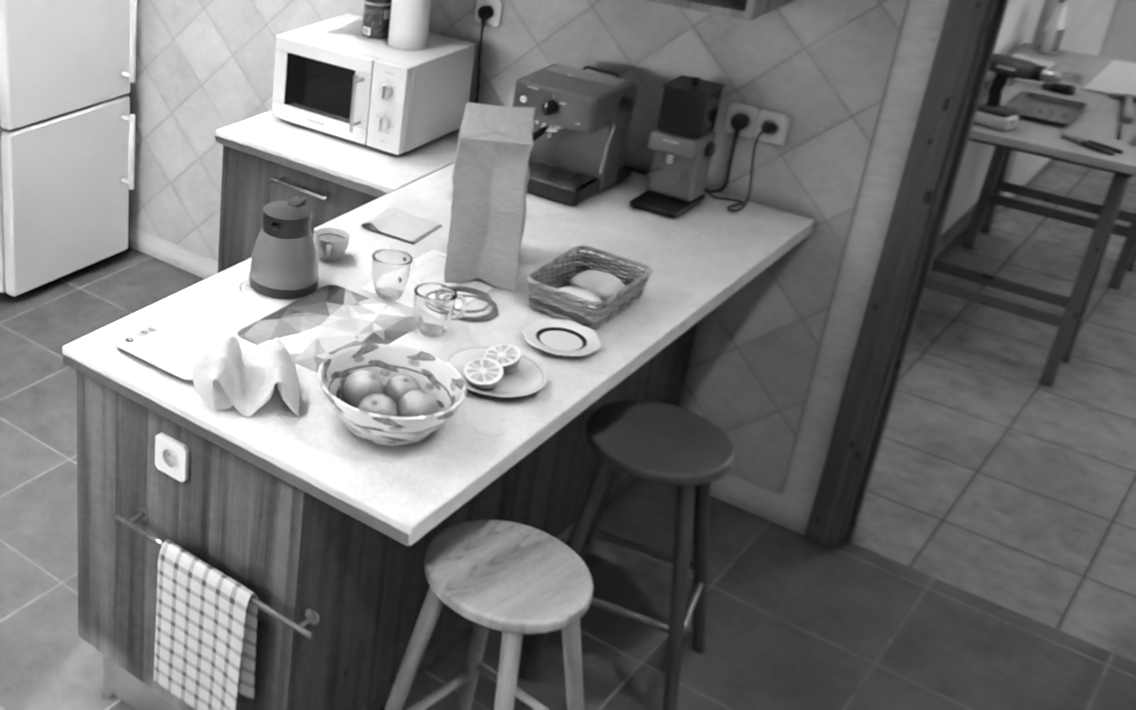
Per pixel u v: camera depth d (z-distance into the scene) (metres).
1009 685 3.155
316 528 2.468
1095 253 4.262
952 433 4.150
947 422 4.207
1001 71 4.296
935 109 3.122
